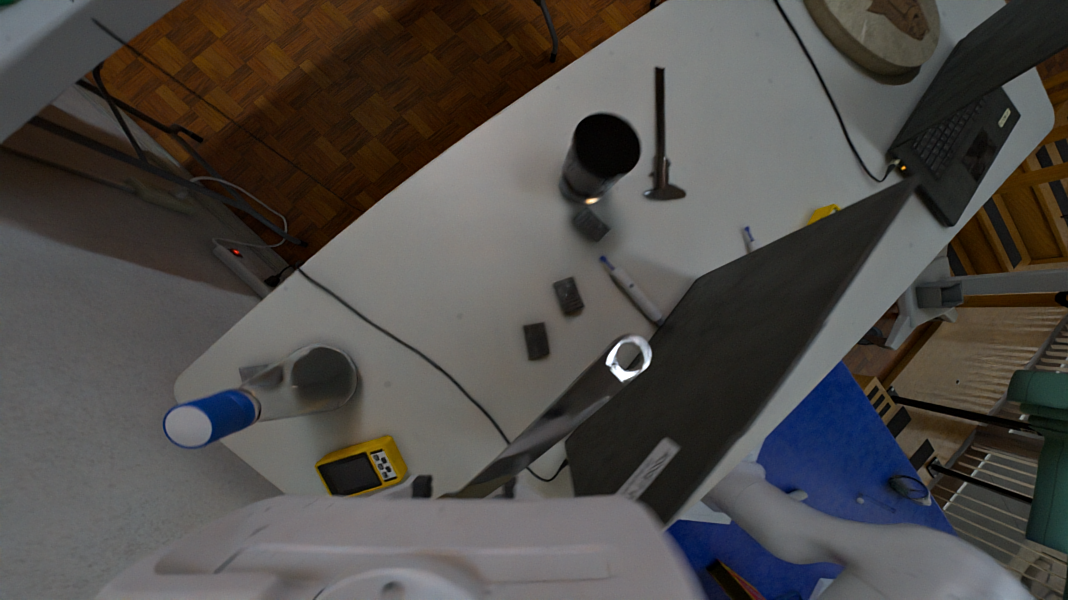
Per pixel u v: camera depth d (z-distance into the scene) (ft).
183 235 2.073
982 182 1.495
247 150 2.992
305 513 0.350
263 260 2.810
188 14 2.766
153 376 1.153
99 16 0.909
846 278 0.437
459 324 1.154
